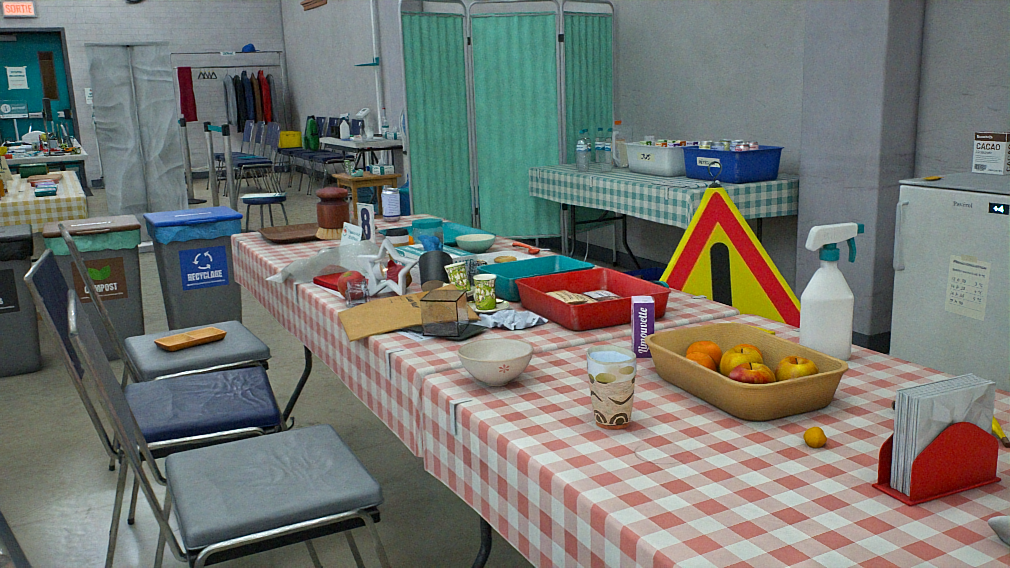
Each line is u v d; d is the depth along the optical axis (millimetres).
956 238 3045
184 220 4265
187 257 4326
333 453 1960
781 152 4508
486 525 1924
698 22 4938
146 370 2626
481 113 5309
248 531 1690
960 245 3035
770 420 1318
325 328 2141
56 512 2746
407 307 1966
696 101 5042
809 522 1019
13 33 11798
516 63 5259
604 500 1089
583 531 1106
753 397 1290
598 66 5557
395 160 8955
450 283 2106
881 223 3796
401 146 8355
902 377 1479
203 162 12967
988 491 1077
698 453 1213
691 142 4542
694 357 1467
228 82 12465
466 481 1435
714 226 3248
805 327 1559
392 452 3094
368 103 10142
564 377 1541
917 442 1042
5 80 11872
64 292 2290
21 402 3747
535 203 5452
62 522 2680
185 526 1670
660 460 1196
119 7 12112
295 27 12513
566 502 1137
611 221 5879
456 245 2793
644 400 1418
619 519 1042
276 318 2638
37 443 3297
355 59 10345
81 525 2656
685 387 1439
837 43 3829
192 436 2158
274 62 13162
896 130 3734
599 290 2075
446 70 5096
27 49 11921
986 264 2958
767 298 3216
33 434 3387
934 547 957
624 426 1308
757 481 1124
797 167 4425
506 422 1348
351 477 1836
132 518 2649
